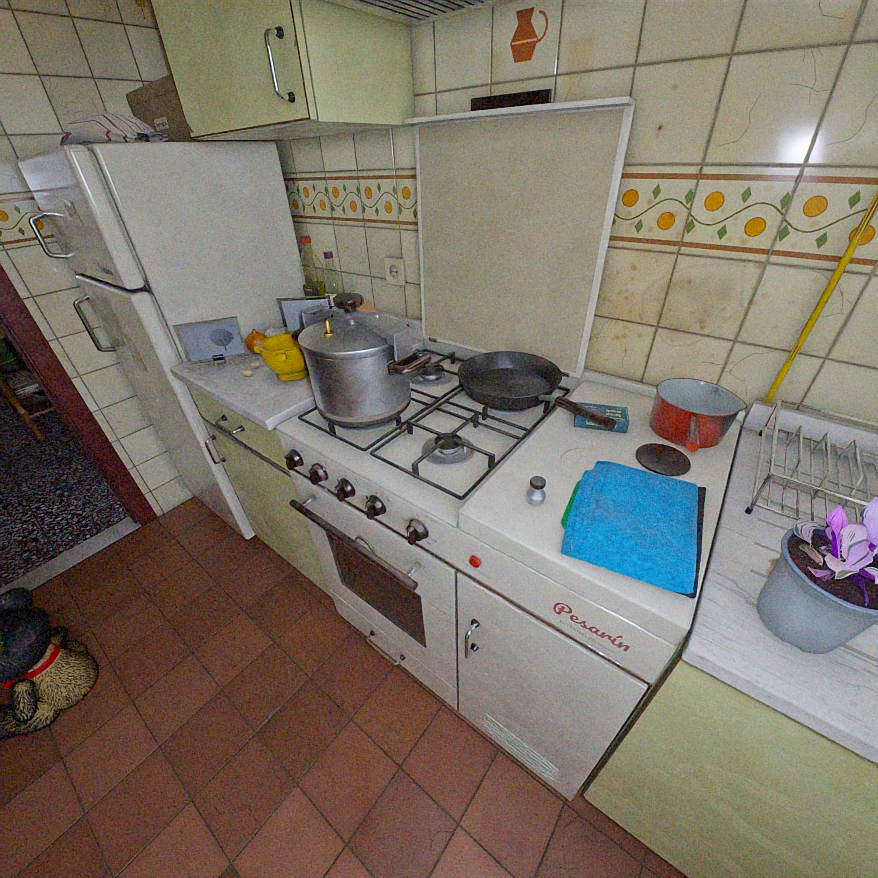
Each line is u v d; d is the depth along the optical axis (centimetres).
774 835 57.3
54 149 91.7
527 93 77.8
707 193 70.0
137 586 157.2
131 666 131.2
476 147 88.6
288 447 94.3
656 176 73.4
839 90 55.0
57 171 96.2
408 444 85.4
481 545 65.0
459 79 85.5
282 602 150.1
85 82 121.5
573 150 77.6
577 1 67.6
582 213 81.9
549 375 98.2
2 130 111.4
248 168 119.0
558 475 70.4
